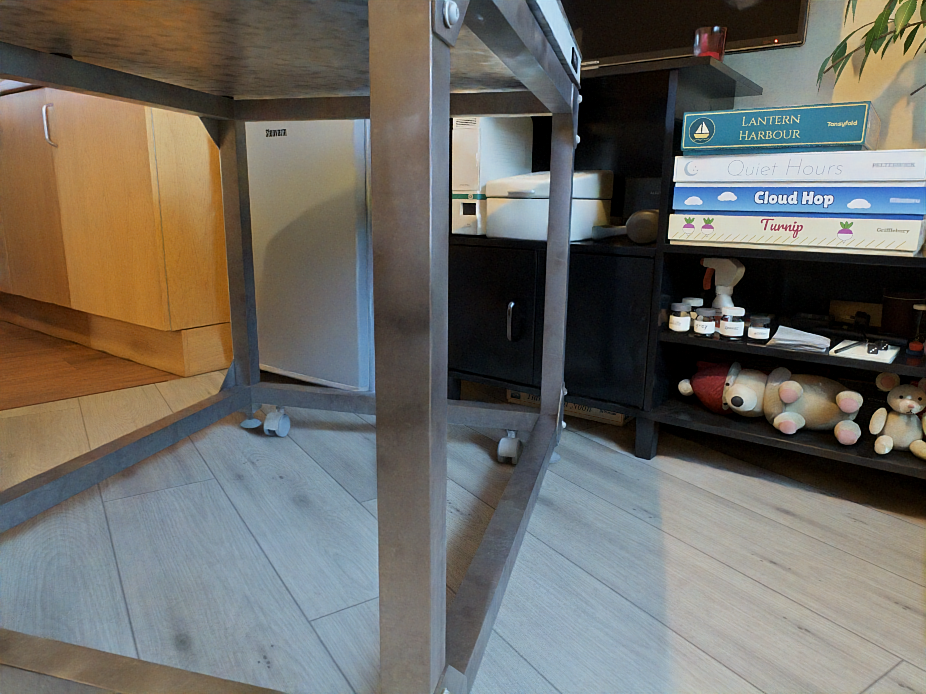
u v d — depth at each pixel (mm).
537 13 711
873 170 1040
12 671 590
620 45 1489
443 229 426
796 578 942
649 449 1357
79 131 1960
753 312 1500
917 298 1264
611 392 1384
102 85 1008
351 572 942
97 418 1575
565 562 976
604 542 1034
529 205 1440
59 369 2010
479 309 1555
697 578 938
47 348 2280
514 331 1506
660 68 1197
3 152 2326
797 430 1237
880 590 915
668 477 1280
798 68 1478
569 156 1182
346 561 971
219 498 1167
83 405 1671
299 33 811
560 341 1259
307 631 813
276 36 828
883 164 1031
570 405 1632
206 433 1485
